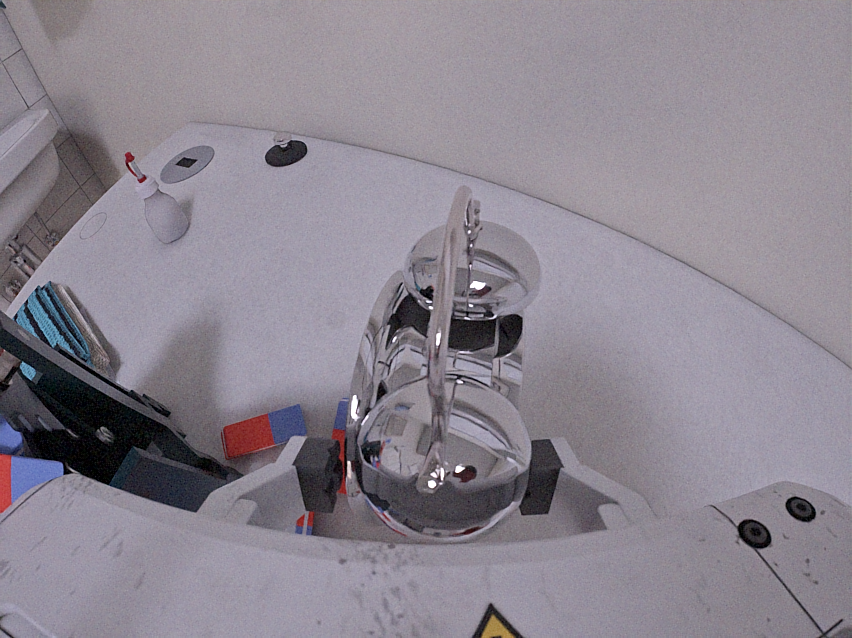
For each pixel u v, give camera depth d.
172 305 0.253
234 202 0.313
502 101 0.251
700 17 0.121
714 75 0.145
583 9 0.161
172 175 0.345
